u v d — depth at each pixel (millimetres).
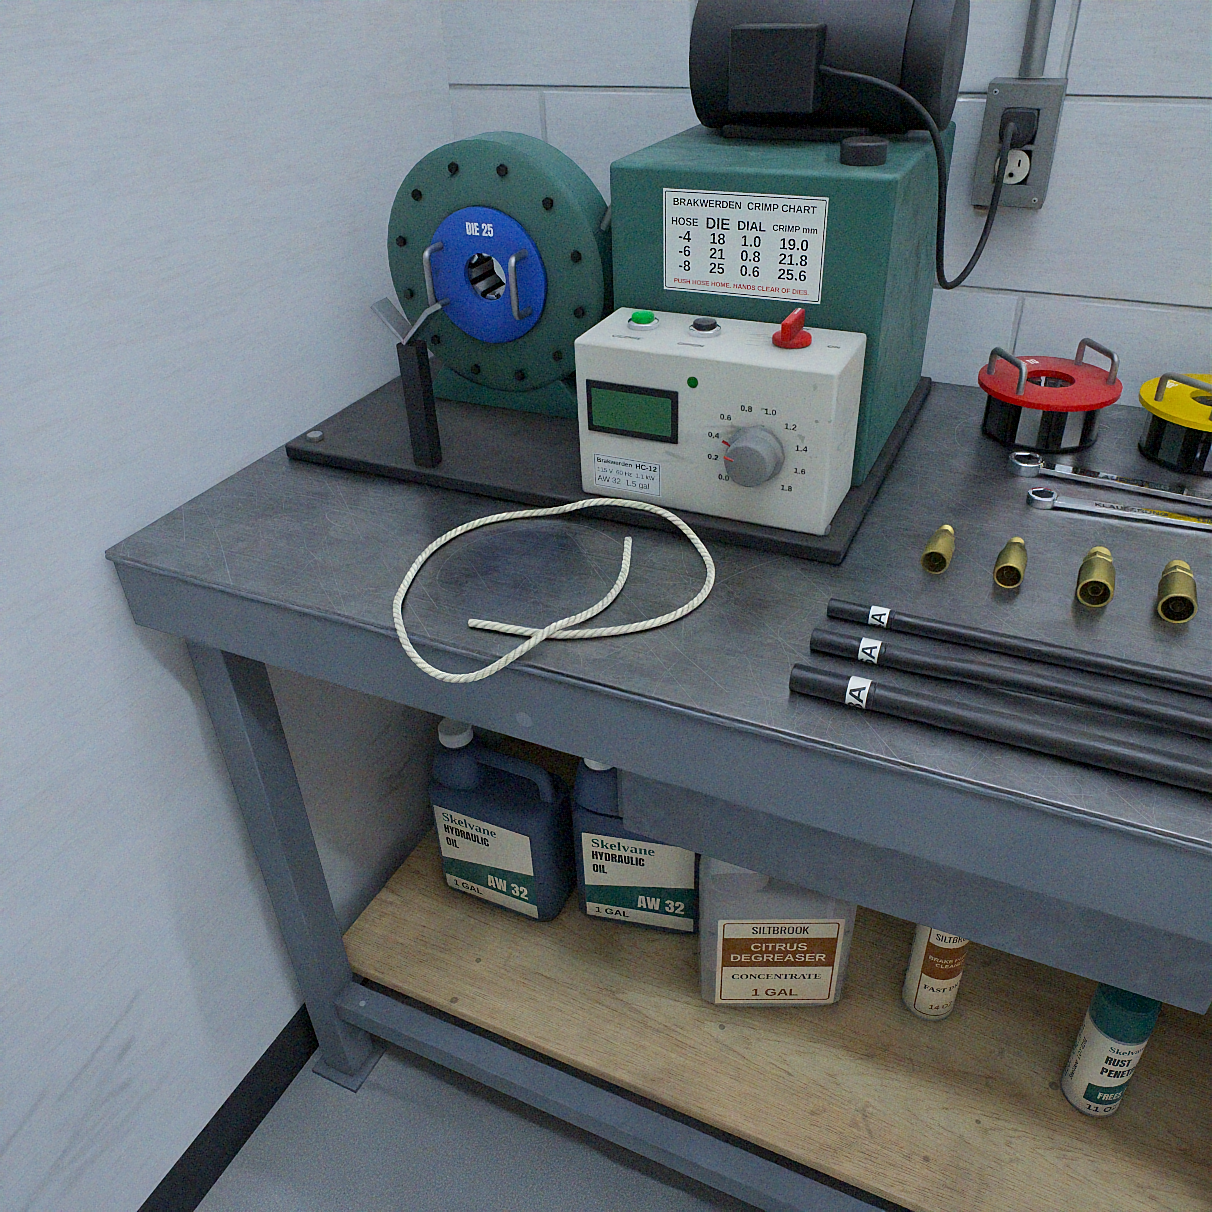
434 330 1145
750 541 905
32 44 808
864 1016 1289
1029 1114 1174
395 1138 1380
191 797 1155
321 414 1221
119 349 943
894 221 833
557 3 1198
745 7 919
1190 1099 1180
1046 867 667
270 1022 1386
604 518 964
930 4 860
